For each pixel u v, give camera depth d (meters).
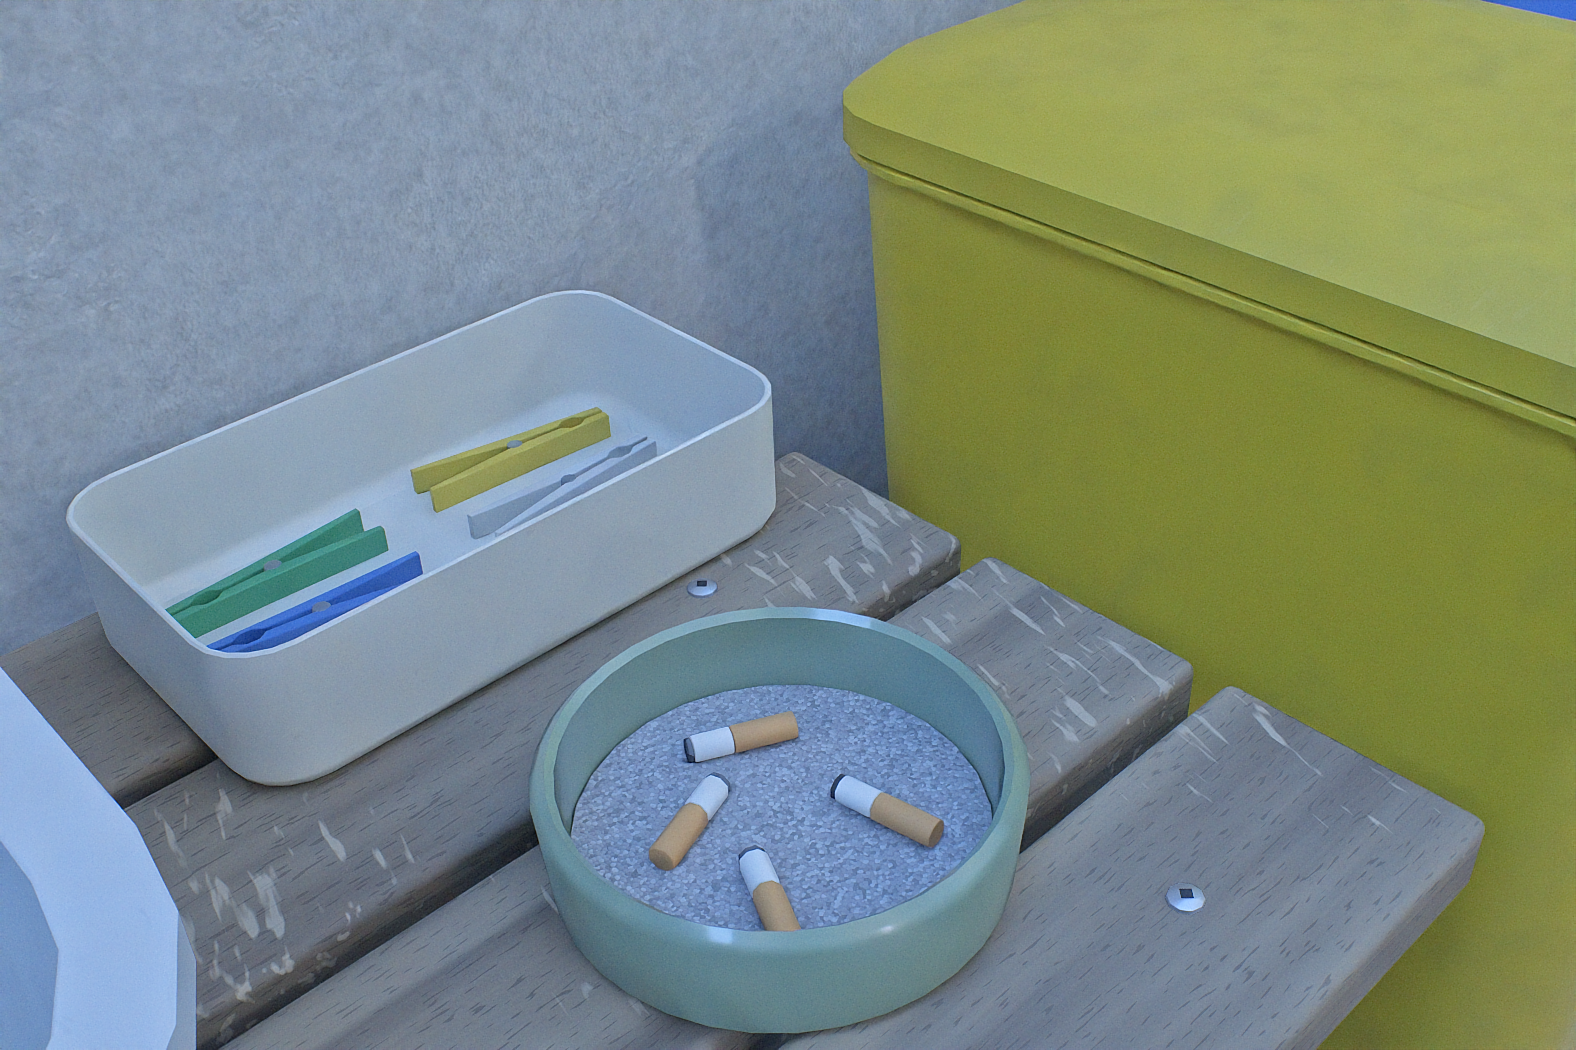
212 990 0.388
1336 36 0.595
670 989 0.367
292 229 0.563
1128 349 0.544
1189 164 0.508
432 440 0.568
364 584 0.501
